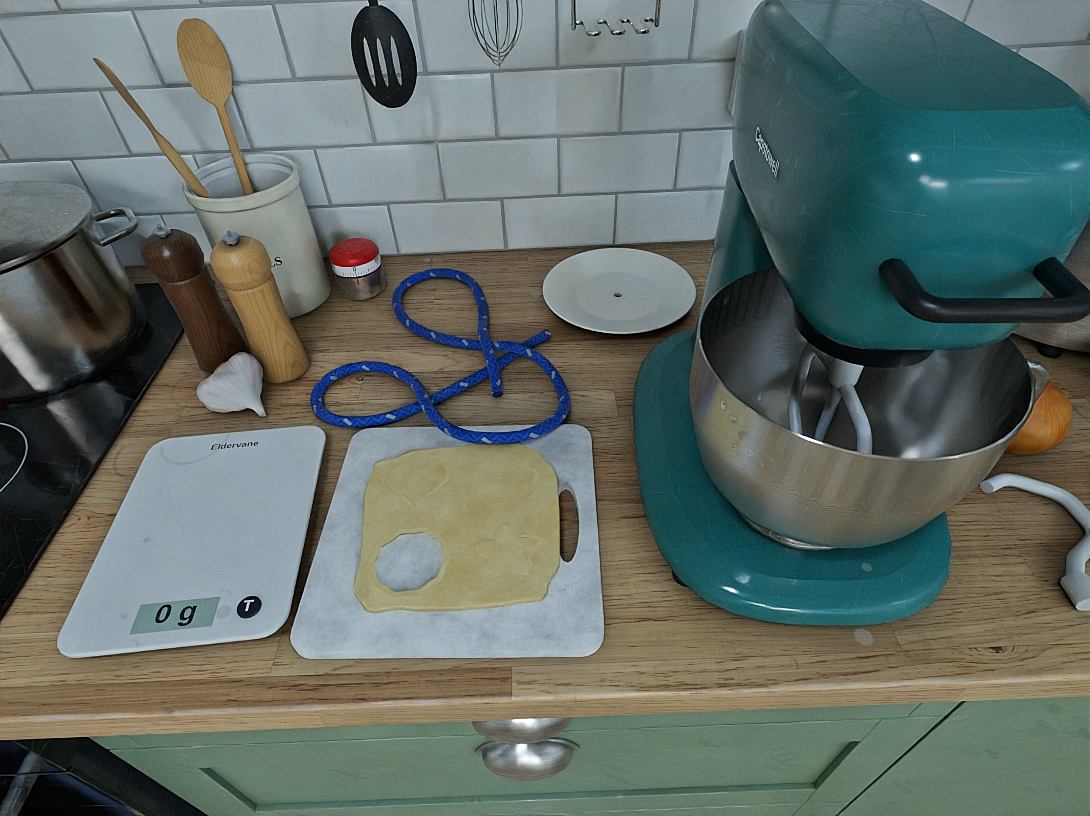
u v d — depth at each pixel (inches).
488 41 27.43
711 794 29.55
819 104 12.44
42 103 28.71
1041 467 22.33
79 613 18.74
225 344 27.02
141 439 24.97
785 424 21.00
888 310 12.03
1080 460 22.50
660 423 22.64
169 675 18.00
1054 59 28.53
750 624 18.48
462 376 27.05
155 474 22.65
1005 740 26.16
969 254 11.07
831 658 17.67
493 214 33.11
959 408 17.61
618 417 24.91
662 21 27.08
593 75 28.50
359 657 18.05
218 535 20.61
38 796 23.48
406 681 17.63
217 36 26.85
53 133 29.64
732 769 27.97
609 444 23.88
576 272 31.92
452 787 28.75
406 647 17.90
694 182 32.13
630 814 31.67
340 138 30.16
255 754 24.13
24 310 24.39
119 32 26.83
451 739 23.55
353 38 25.06
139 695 17.62
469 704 17.25
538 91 28.91
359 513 21.40
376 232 33.63
